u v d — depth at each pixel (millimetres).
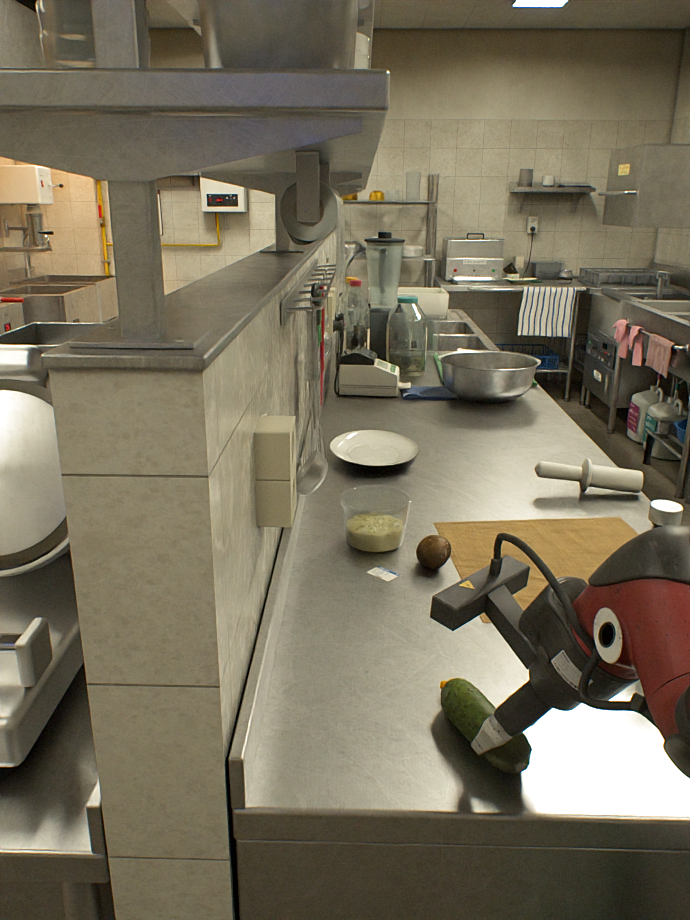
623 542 1309
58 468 1070
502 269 5641
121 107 547
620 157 4835
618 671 625
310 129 567
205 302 882
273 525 916
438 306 3843
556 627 662
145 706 691
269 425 903
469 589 734
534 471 1655
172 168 578
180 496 622
